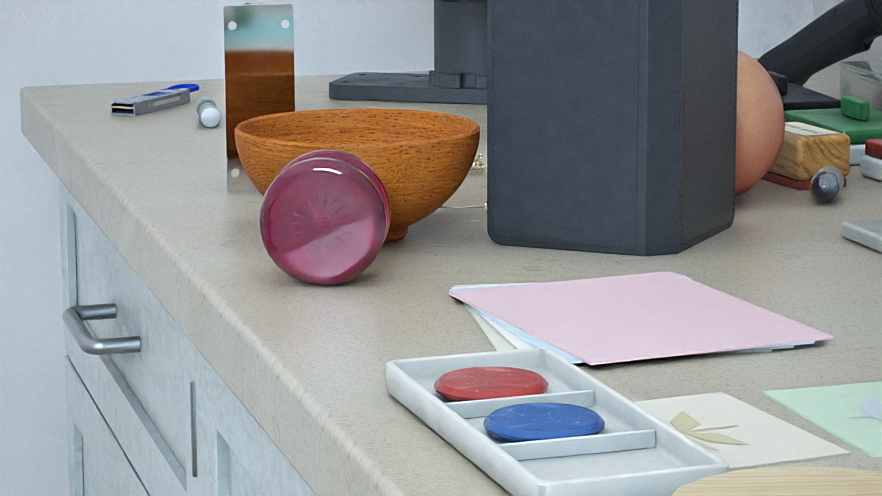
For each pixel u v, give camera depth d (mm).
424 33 1929
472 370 934
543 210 1206
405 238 1237
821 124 1468
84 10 1854
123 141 1545
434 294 1110
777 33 2010
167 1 1869
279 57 1358
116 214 1372
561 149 1197
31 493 1910
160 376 1458
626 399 879
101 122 1624
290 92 1363
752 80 1303
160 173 1428
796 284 1128
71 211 1787
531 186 1206
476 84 1697
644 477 790
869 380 957
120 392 1577
